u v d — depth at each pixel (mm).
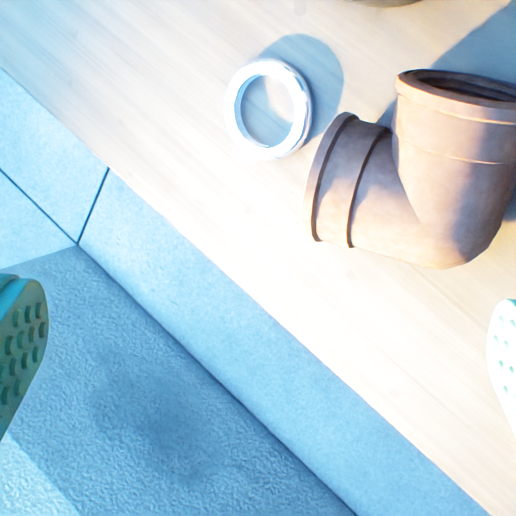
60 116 278
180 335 1417
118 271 1464
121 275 1462
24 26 275
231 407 1357
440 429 223
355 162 174
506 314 105
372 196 174
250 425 1344
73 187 1465
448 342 213
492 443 215
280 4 211
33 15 270
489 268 199
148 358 1347
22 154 1526
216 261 255
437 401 221
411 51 193
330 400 1252
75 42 262
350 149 176
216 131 238
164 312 1423
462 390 215
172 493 1129
